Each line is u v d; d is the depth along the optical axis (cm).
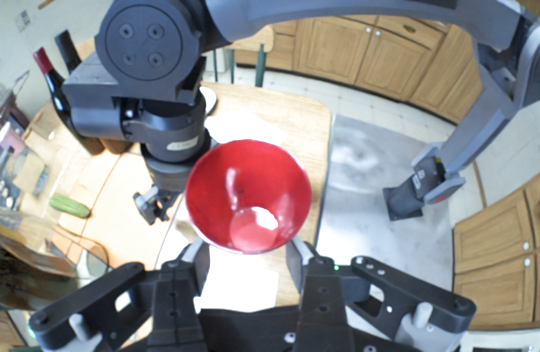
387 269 6.8
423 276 32.0
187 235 30.2
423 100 148.7
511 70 9.9
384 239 36.3
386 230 37.3
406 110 164.6
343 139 48.5
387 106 164.0
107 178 33.8
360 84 155.6
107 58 6.7
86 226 28.1
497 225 60.5
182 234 30.2
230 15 7.0
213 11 6.6
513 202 52.3
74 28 114.1
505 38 5.2
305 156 38.9
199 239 10.8
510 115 11.4
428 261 33.6
